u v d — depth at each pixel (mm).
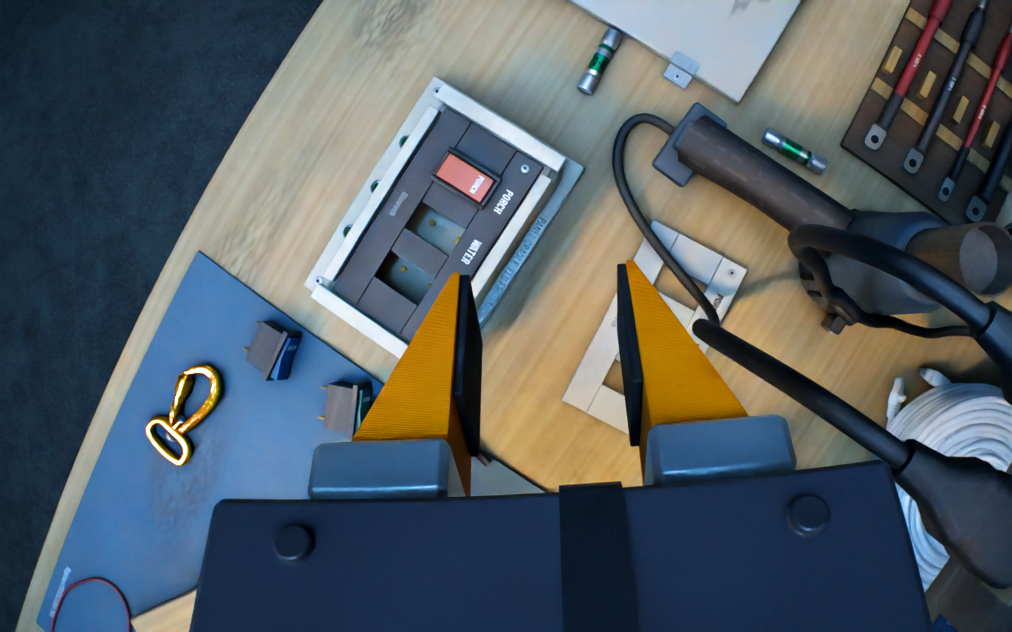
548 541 103
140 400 604
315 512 109
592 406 563
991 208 521
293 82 581
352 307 522
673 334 145
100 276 1571
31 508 1625
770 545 98
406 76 572
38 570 631
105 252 1567
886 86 525
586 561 97
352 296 525
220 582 102
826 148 541
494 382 574
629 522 104
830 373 547
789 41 540
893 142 529
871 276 409
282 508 110
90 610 622
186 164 1537
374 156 577
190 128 1533
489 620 95
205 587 101
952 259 319
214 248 594
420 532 106
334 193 581
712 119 509
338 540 106
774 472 118
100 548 617
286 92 582
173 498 604
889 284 391
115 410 611
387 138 575
